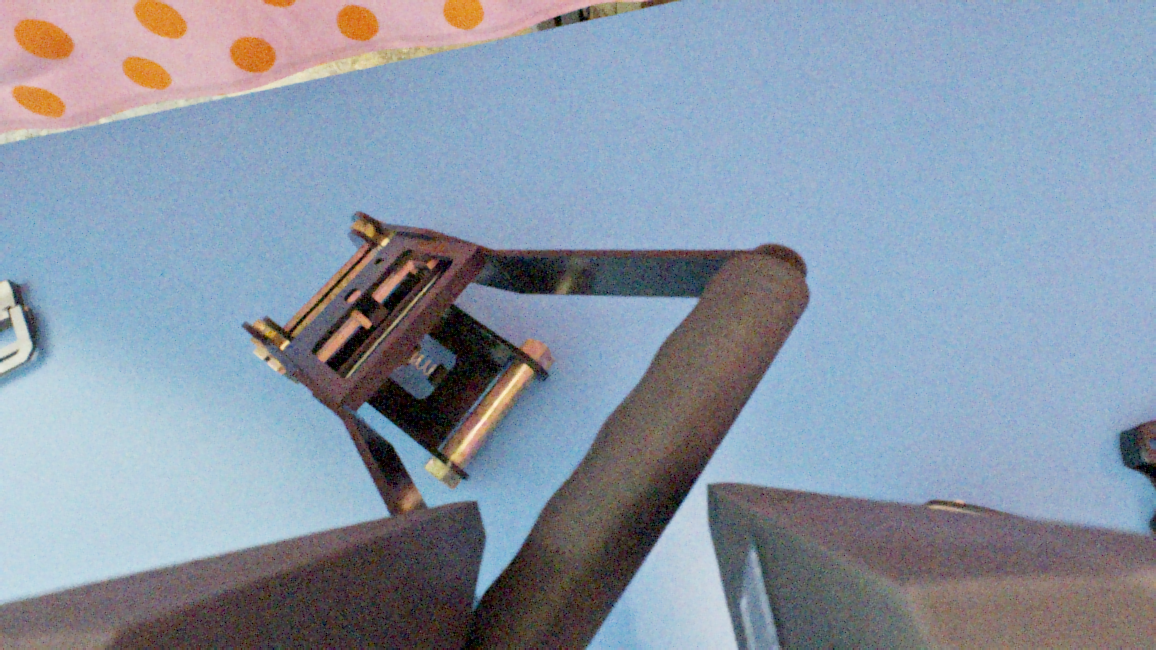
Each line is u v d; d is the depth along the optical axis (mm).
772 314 123
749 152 331
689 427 114
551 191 331
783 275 125
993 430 259
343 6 359
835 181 318
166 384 302
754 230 310
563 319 298
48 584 266
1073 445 253
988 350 273
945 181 312
